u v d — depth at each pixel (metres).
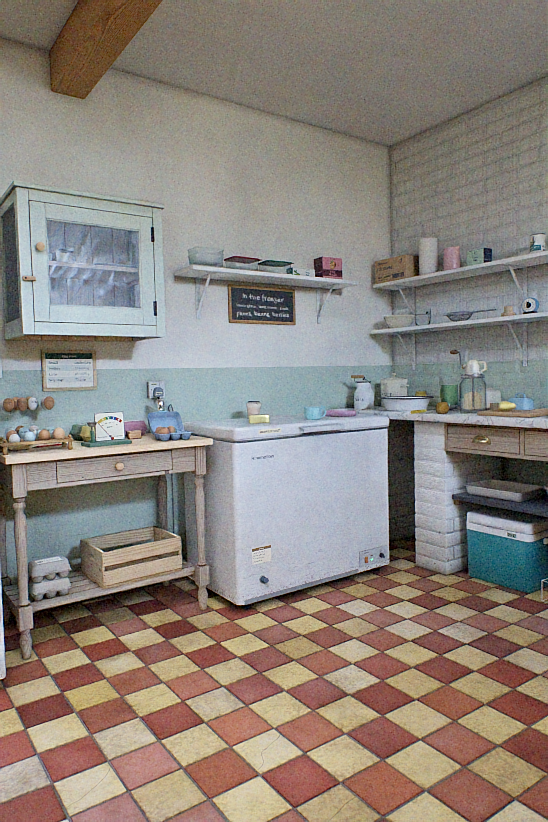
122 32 2.309
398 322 3.765
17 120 2.685
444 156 3.655
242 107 3.356
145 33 2.630
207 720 1.881
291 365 3.606
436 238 3.617
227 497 2.745
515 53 2.871
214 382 3.304
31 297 2.402
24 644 2.311
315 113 3.476
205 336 3.264
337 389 3.821
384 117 3.553
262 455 2.758
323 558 2.989
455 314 3.516
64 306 2.477
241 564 2.711
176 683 2.113
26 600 2.315
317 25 2.602
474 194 3.497
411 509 3.918
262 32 2.644
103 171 2.915
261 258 3.459
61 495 2.845
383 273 3.839
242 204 3.374
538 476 3.254
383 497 3.219
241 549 2.709
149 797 1.539
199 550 2.750
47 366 2.783
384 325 4.046
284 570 2.851
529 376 3.266
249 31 2.634
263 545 2.776
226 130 3.301
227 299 3.337
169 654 2.336
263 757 1.692
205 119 3.225
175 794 1.548
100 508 2.956
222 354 3.329
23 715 1.934
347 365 3.865
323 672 2.166
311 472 2.928
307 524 2.923
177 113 3.130
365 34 2.679
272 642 2.421
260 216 3.446
